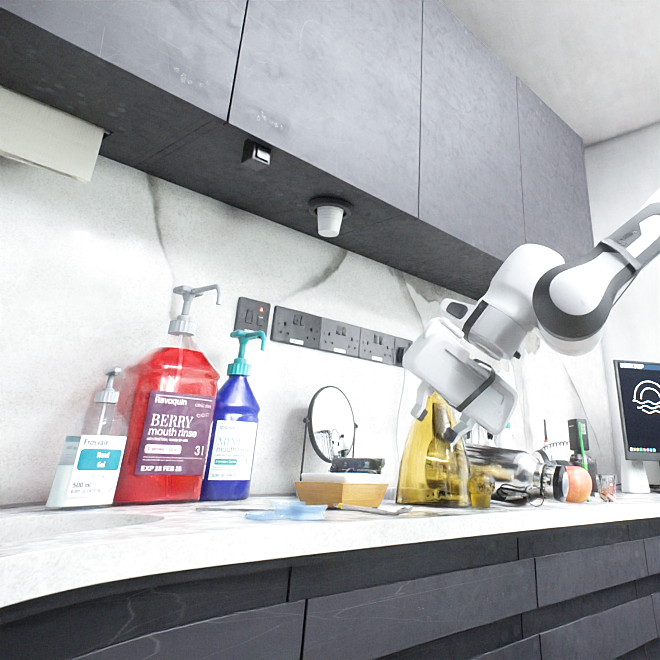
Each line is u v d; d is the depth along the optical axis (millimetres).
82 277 1090
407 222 1454
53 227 1073
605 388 2813
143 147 1139
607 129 3182
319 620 636
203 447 1020
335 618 652
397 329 1738
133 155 1169
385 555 771
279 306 1409
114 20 886
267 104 1083
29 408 979
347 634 660
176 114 1029
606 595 1199
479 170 1660
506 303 849
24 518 756
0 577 432
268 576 637
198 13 1012
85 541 485
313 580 678
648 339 2778
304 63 1191
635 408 2289
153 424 958
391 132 1368
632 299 2888
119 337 1115
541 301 764
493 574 884
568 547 1131
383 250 1647
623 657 1187
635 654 1228
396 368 1693
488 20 2433
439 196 1462
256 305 1358
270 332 1381
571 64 2684
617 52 2606
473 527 844
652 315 2802
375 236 1547
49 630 489
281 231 1482
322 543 639
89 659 478
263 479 1277
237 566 582
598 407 2698
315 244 1561
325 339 1496
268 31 1133
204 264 1291
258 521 668
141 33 916
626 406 2284
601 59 2650
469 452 1187
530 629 974
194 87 967
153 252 1208
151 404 966
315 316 1489
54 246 1067
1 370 962
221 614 589
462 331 856
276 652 591
